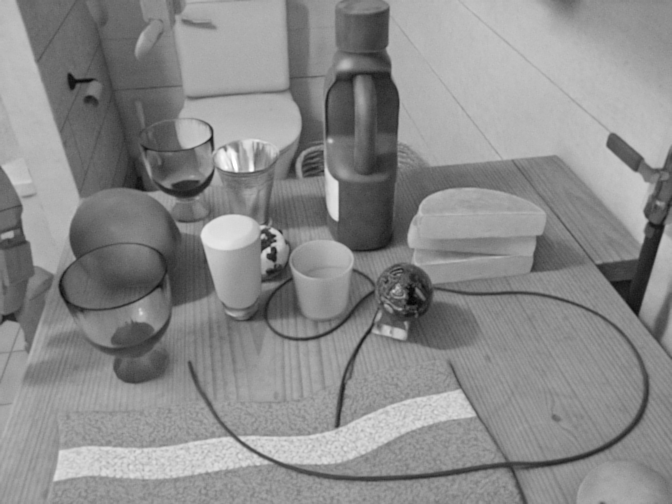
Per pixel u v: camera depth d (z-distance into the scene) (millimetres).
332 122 680
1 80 1522
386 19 615
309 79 2499
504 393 555
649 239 631
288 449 504
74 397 556
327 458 498
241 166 756
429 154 1577
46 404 550
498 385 563
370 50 622
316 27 2377
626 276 728
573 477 488
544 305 649
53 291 673
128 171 2476
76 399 554
